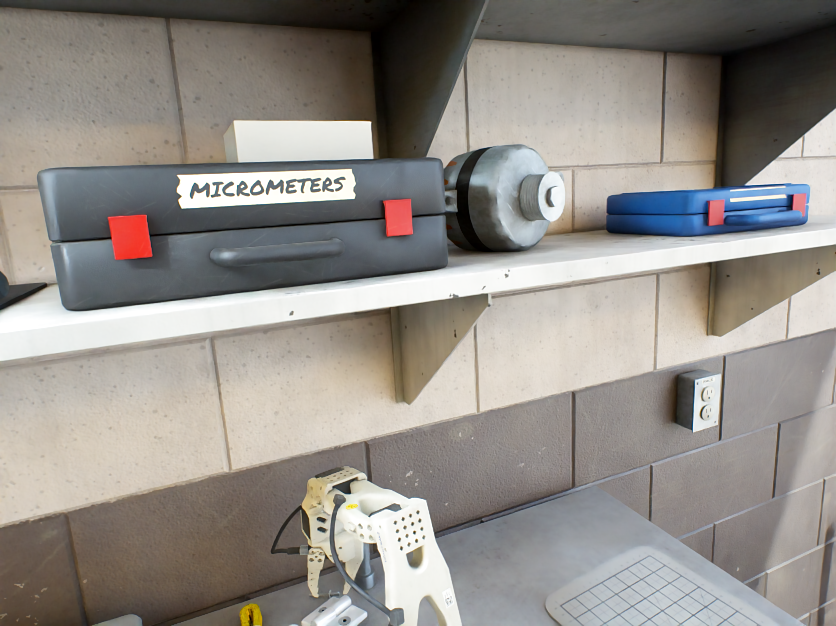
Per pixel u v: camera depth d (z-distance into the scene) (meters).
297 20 0.649
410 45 0.628
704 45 0.885
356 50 0.708
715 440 1.139
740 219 0.691
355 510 0.518
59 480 0.650
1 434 0.618
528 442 0.935
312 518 0.599
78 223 0.396
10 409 0.618
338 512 0.545
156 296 0.425
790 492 1.288
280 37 0.668
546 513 0.892
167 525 0.711
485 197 0.601
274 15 0.628
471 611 0.691
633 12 0.696
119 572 0.697
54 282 0.615
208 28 0.635
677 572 0.734
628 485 1.055
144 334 0.389
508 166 0.601
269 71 0.669
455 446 0.875
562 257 0.564
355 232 0.481
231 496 0.740
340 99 0.710
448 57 0.547
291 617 0.700
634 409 1.026
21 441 0.627
